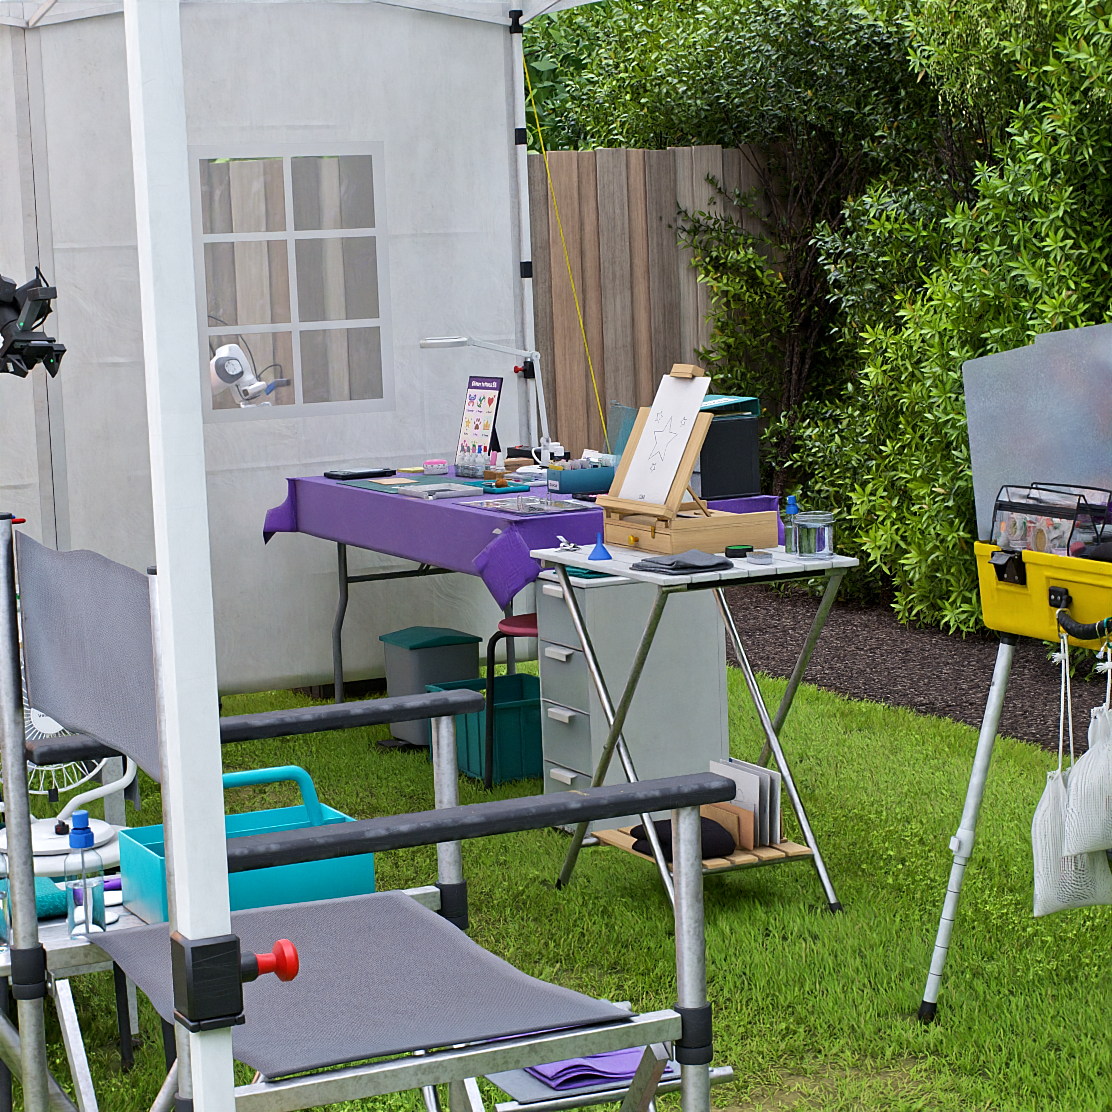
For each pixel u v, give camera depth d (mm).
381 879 5969
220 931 1527
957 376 8708
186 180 1479
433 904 2777
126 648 2260
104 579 2293
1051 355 4770
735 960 5135
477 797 6710
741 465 6637
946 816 6313
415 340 8052
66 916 2917
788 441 10345
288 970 1548
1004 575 4603
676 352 10443
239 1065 4598
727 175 10484
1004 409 4723
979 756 4706
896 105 9983
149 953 2579
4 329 5298
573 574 6227
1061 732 4448
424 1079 2203
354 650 8059
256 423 7858
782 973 5000
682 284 10442
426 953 2560
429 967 2513
